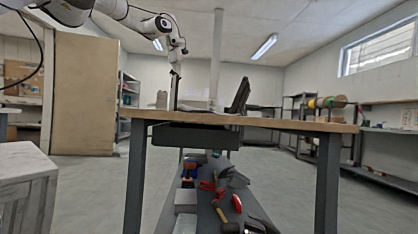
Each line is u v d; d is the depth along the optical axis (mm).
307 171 2669
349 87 2948
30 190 368
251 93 5134
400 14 2409
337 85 3187
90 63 2609
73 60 2585
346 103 2749
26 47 4708
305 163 3182
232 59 4785
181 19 2951
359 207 1668
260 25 2957
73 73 2589
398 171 2253
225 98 5086
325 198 621
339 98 2814
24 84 4697
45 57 2535
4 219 619
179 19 2956
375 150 2496
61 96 2582
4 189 343
